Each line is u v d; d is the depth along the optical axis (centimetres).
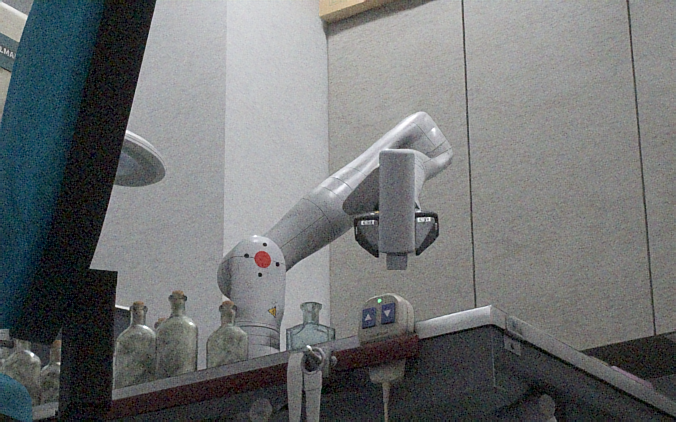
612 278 392.7
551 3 426.3
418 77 444.1
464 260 418.4
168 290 415.8
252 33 439.7
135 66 137.1
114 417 252.3
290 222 303.1
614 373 247.8
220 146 420.2
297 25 457.1
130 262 426.2
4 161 146.1
